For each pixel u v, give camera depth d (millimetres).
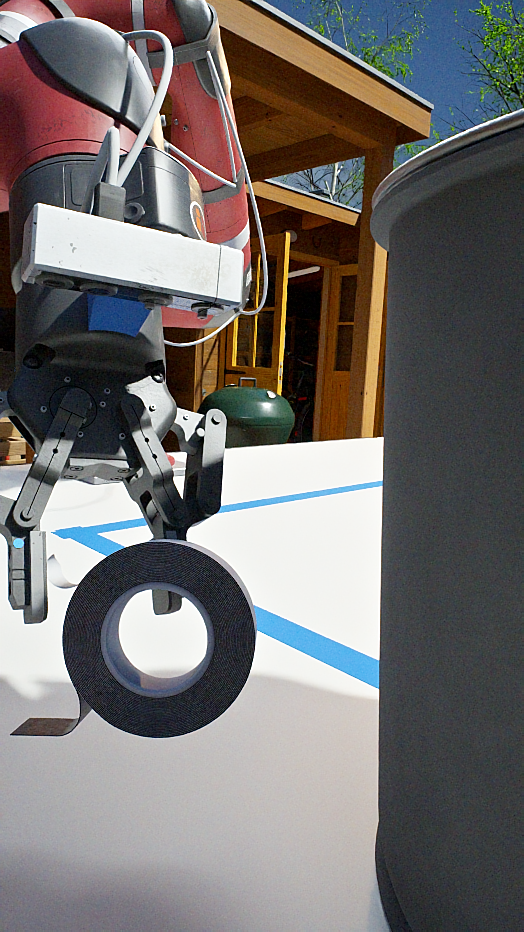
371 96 3028
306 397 6324
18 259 308
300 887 252
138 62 359
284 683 419
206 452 322
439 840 192
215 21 660
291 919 237
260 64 2733
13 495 920
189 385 4970
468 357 164
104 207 252
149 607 535
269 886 252
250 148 4040
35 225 231
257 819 290
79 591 270
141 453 298
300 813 296
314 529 818
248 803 301
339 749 348
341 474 1246
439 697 186
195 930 230
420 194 180
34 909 234
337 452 1561
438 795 191
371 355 3624
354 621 528
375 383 3693
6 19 544
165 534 297
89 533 745
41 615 259
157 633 485
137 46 642
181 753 338
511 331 150
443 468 177
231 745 347
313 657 458
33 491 272
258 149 4051
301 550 723
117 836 275
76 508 863
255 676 426
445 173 160
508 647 159
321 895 249
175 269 258
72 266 238
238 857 267
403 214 198
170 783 313
